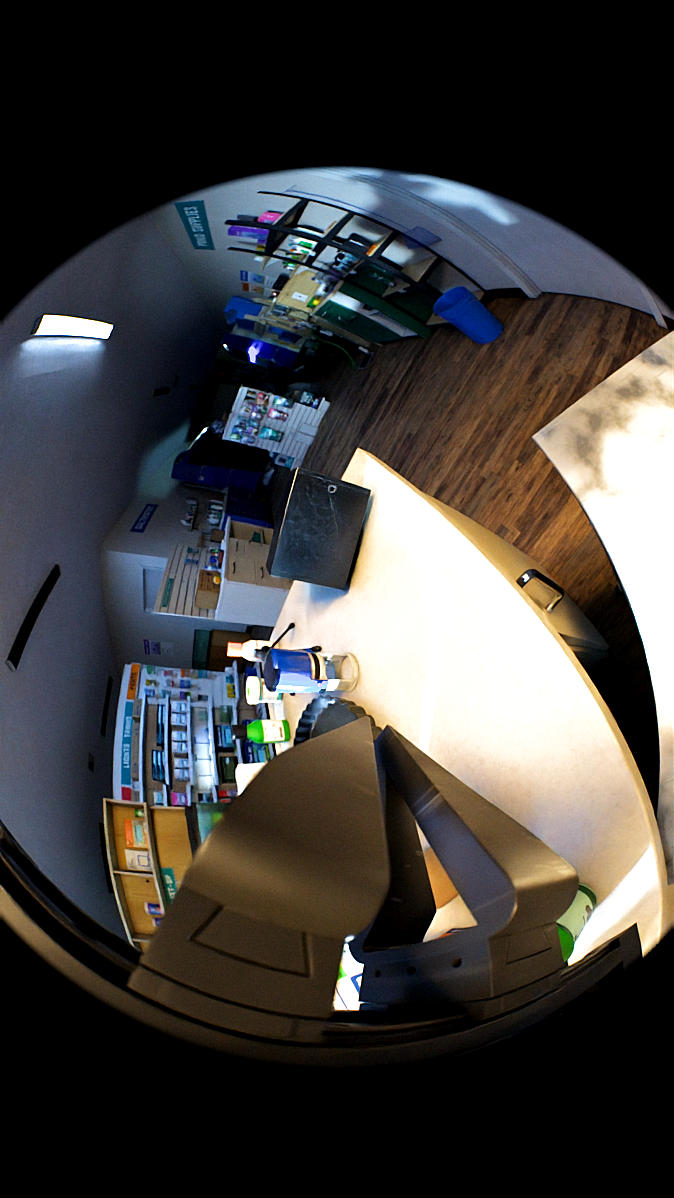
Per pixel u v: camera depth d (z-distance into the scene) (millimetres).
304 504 350
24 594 1289
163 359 2512
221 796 2542
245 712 3753
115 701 4474
